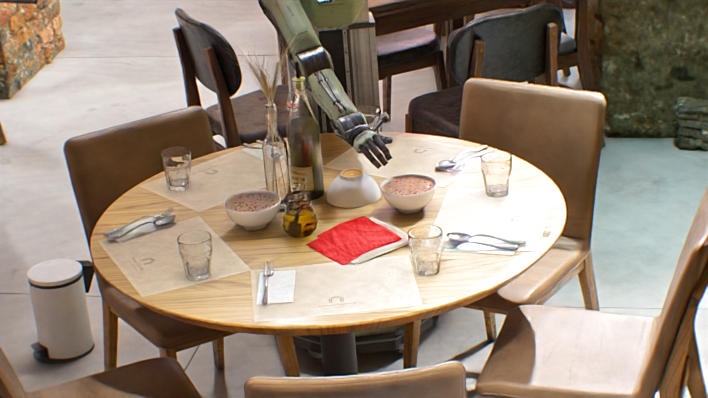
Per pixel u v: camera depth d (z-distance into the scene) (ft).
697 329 17.099
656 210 19.859
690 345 14.059
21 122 24.197
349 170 14.521
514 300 14.716
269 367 17.047
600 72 21.741
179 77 25.492
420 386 11.128
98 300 18.711
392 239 13.552
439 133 18.919
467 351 17.061
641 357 13.667
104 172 15.537
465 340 17.278
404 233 13.618
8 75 25.014
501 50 18.127
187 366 17.193
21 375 17.217
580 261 15.509
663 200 20.108
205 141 15.956
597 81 21.846
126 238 14.026
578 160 15.614
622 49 21.532
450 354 17.030
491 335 17.163
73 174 15.390
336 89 15.083
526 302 14.681
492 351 13.913
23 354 17.641
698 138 21.405
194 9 28.712
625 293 17.965
